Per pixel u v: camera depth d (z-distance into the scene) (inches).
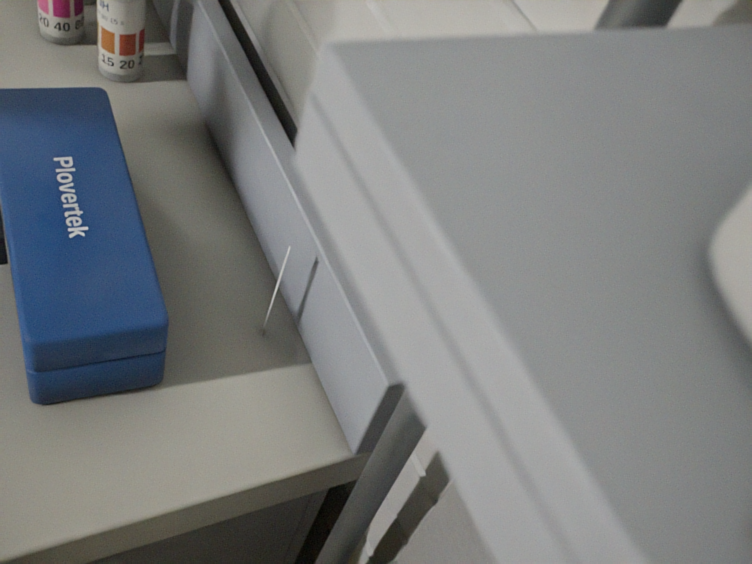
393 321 5.45
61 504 16.45
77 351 16.58
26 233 17.52
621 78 6.44
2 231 18.16
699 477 4.08
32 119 19.75
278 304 21.18
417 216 4.93
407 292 5.20
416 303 5.12
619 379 4.37
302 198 19.42
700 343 4.72
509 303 4.53
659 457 4.10
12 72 24.21
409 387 5.40
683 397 4.41
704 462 4.15
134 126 24.08
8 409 17.46
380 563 21.59
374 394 17.18
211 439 18.22
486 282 4.59
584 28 11.58
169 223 22.01
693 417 4.33
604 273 4.90
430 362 5.09
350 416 18.57
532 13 12.51
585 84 6.24
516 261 4.76
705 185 5.78
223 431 18.43
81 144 19.63
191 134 24.50
